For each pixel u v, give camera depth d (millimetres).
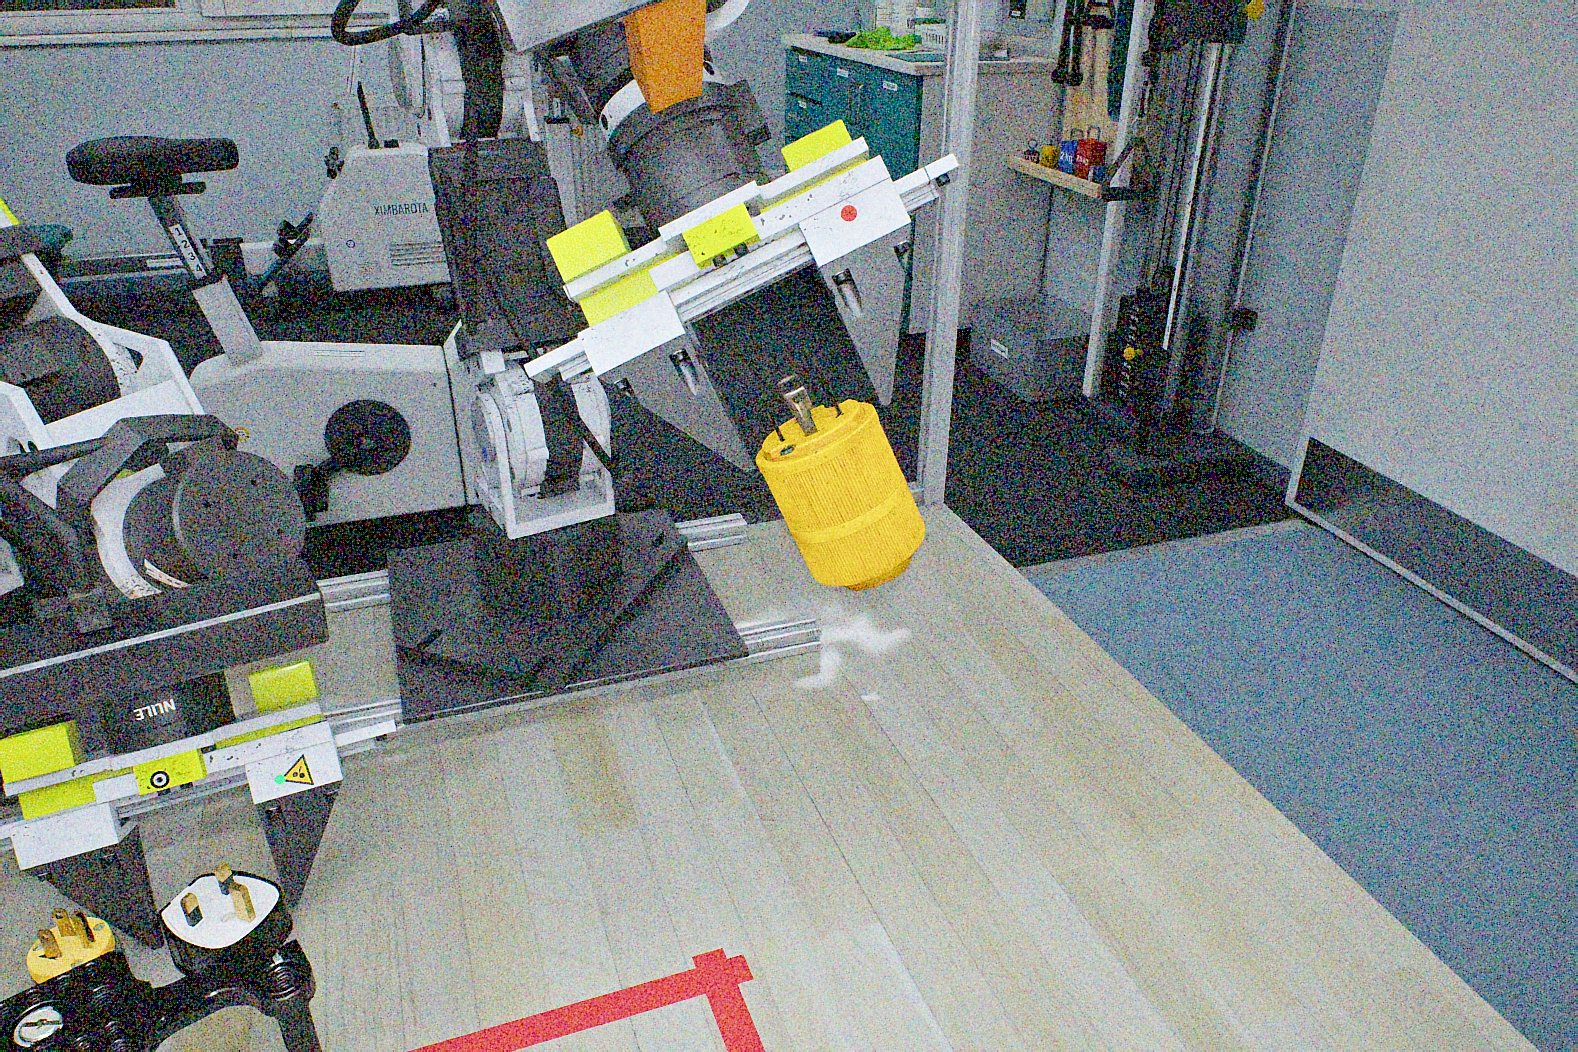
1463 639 2193
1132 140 2431
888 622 840
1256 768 1848
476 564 780
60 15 3959
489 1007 535
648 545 870
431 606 808
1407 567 2374
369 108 4212
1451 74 2102
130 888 535
